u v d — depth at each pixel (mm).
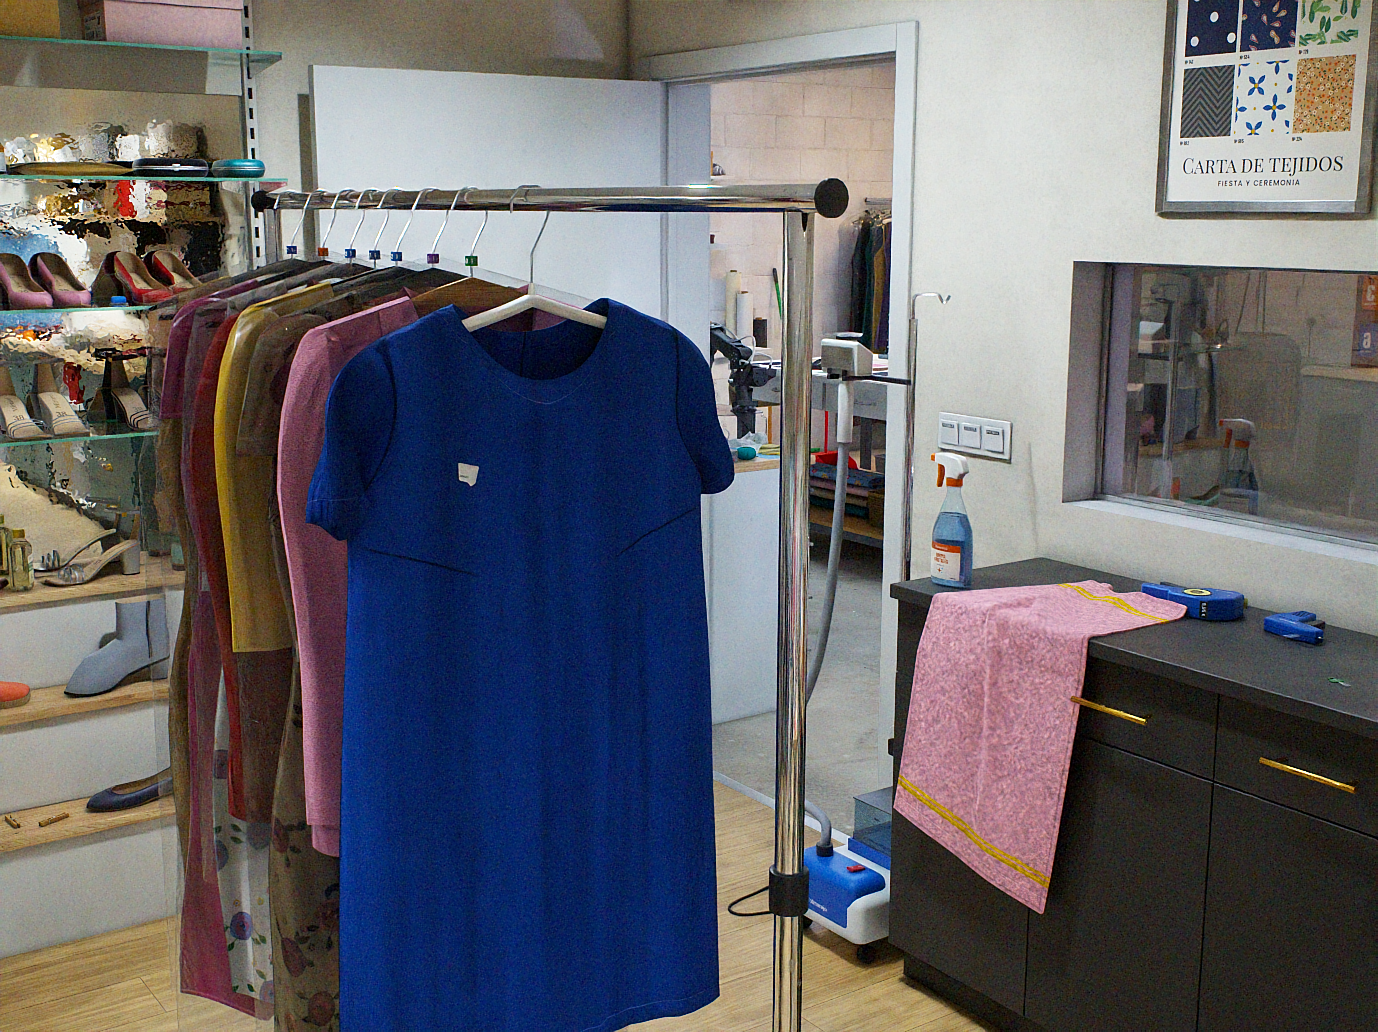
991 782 3095
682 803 1984
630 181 4582
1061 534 3523
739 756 4922
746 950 3637
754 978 3505
